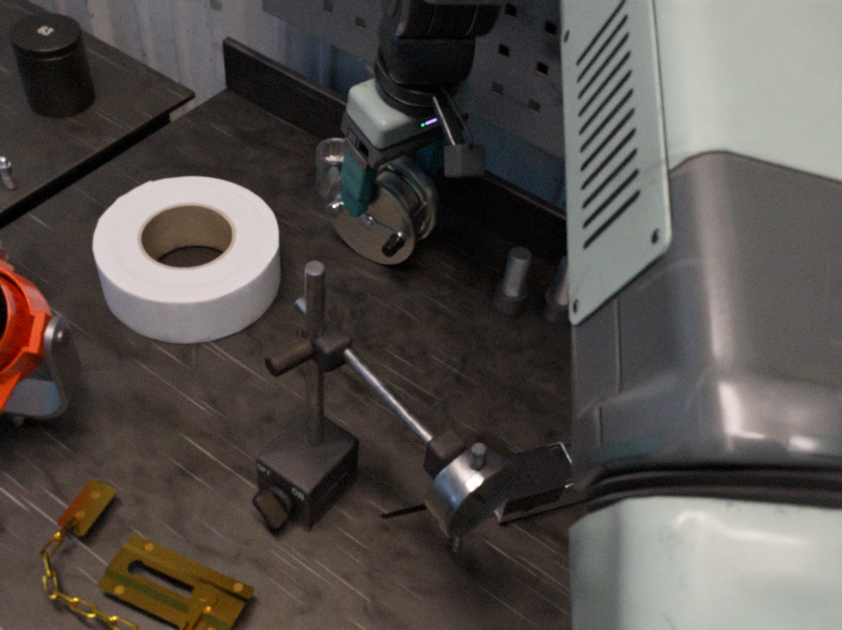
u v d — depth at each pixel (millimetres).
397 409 578
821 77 272
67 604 653
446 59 698
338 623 661
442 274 892
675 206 244
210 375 791
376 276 883
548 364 832
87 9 1193
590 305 275
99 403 763
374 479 740
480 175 708
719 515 205
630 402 234
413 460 754
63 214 900
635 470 233
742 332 223
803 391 214
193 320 789
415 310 859
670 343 232
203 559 684
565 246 889
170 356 801
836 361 228
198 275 791
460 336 844
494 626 670
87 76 1050
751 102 257
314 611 665
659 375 232
